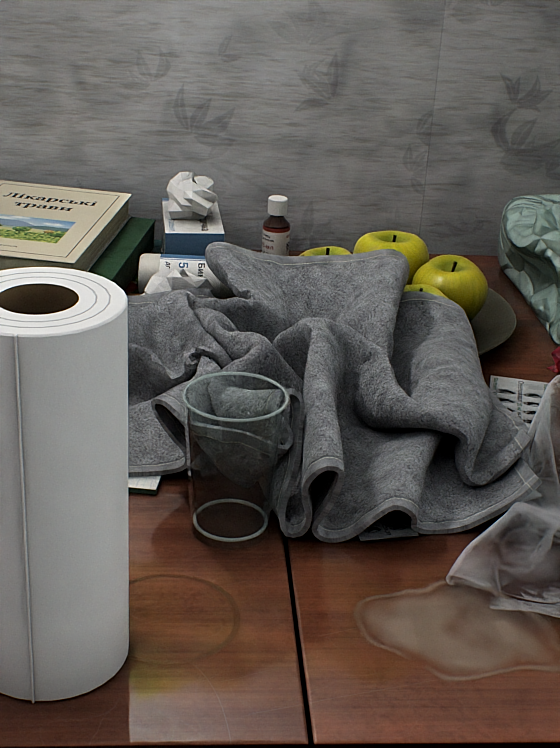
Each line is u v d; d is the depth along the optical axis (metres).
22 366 0.571
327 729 0.656
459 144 1.337
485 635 0.737
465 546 0.825
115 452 0.623
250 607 0.750
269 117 1.309
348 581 0.781
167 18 1.255
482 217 1.377
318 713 0.667
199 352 0.926
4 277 0.628
